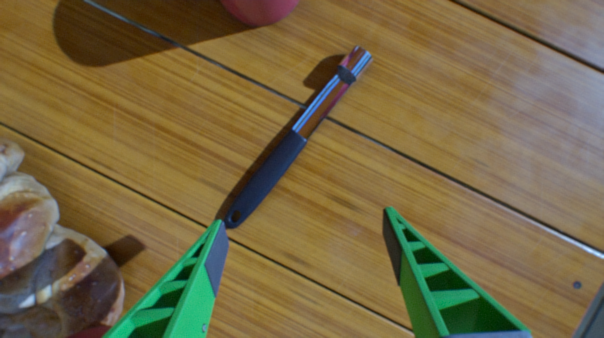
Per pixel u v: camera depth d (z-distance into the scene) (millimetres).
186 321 121
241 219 297
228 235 308
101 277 276
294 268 306
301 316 308
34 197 273
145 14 304
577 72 288
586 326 1001
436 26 292
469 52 292
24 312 271
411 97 296
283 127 302
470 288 116
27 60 310
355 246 303
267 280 308
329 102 295
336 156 300
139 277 314
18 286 256
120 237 313
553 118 291
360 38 296
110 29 306
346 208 302
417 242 140
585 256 294
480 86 292
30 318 266
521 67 290
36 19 309
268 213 305
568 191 292
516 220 295
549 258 295
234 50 301
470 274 299
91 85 308
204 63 303
